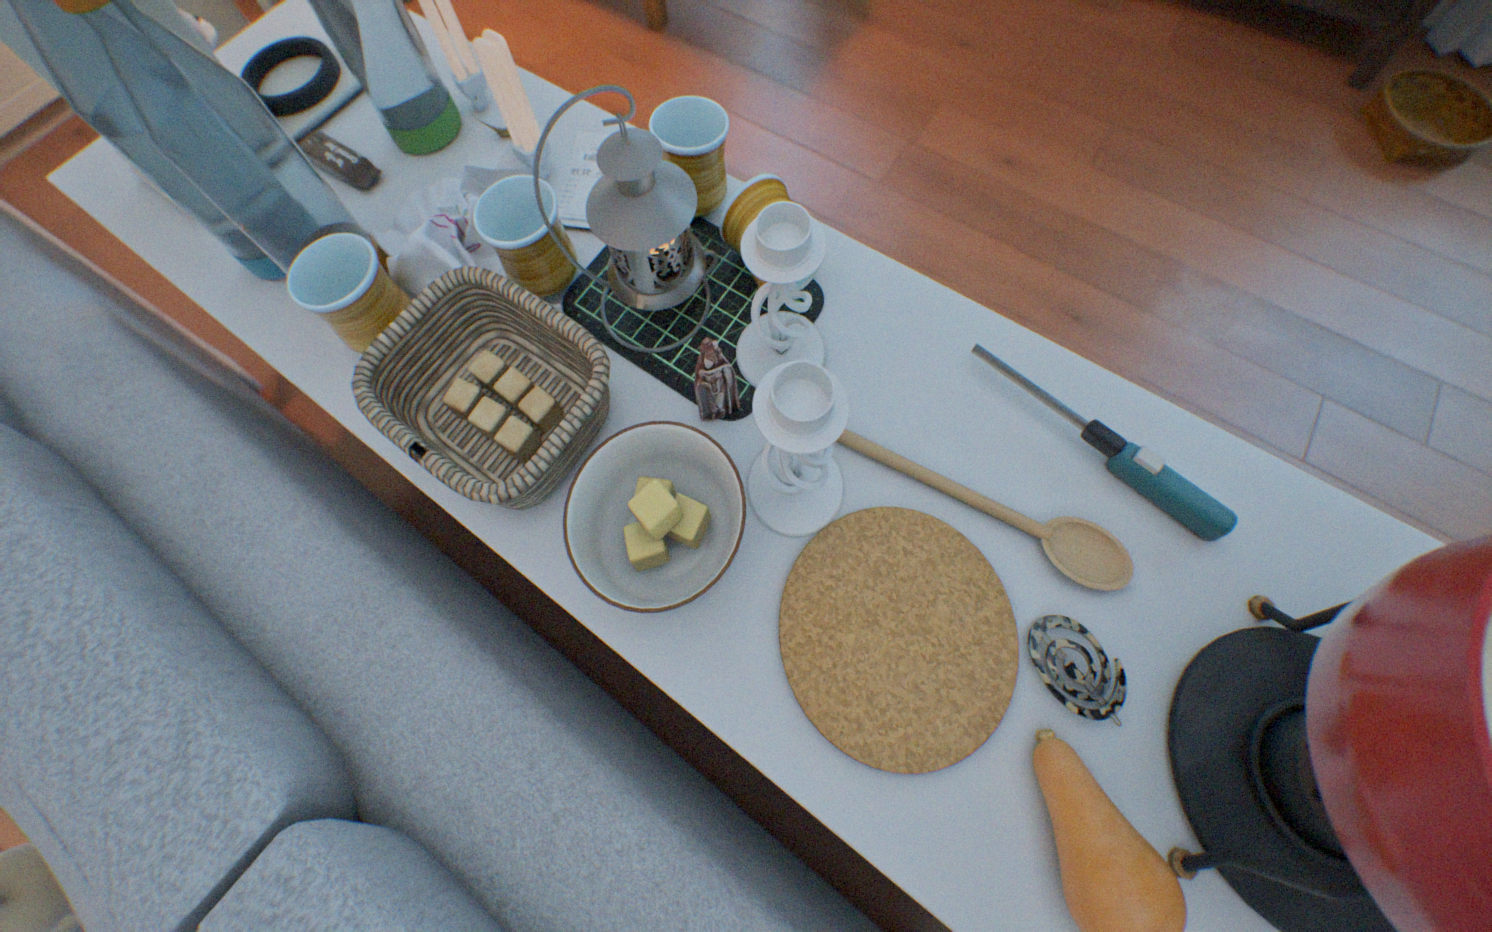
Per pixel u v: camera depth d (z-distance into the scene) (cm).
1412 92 177.0
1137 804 43.1
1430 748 25.0
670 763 82.2
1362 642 29.4
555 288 60.6
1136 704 45.6
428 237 60.0
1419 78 174.9
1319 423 143.0
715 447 48.4
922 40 201.9
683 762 92.4
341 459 151.7
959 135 184.4
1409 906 26.4
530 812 52.7
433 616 61.6
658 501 45.9
